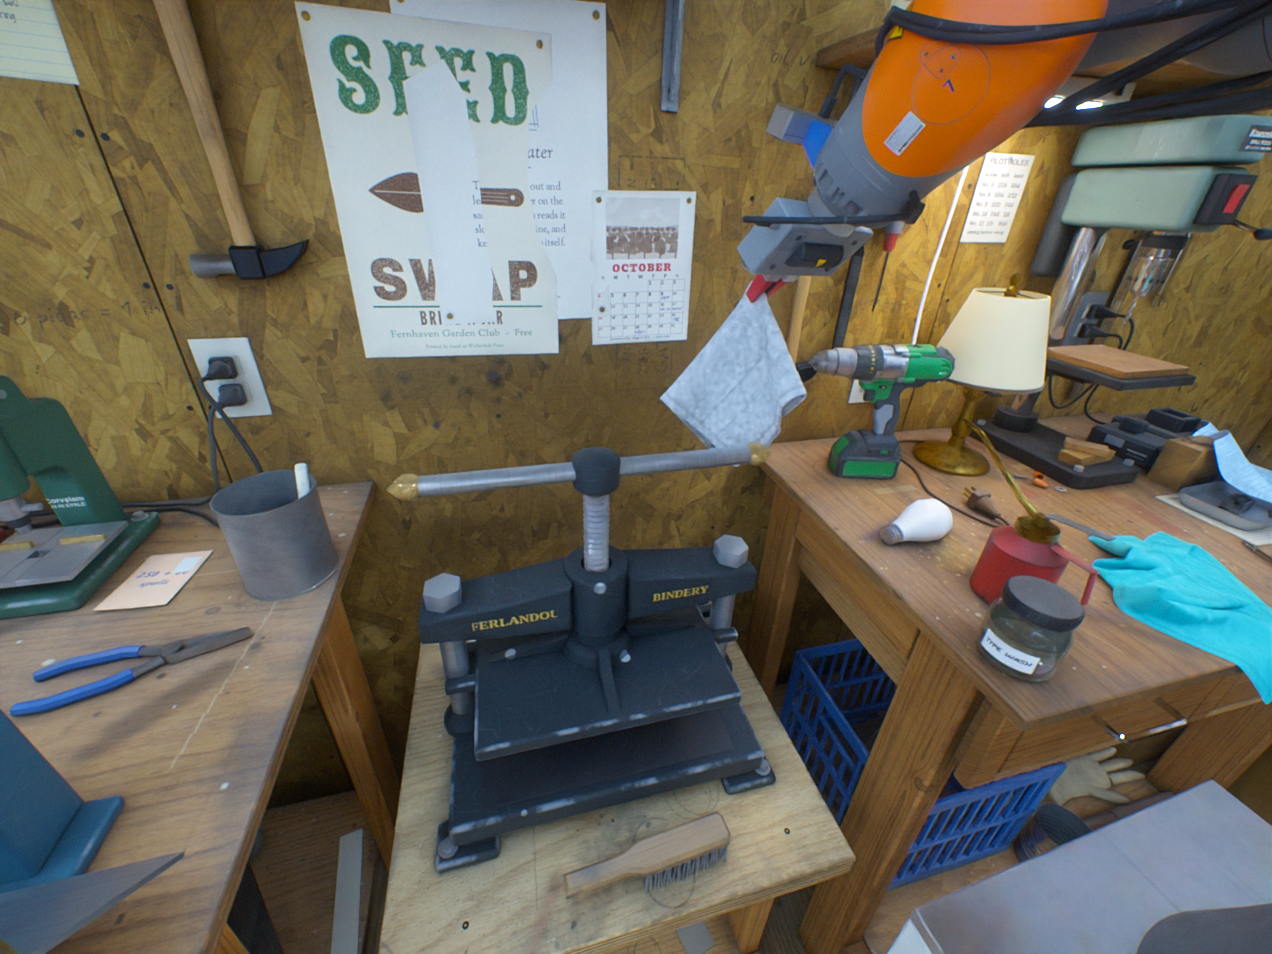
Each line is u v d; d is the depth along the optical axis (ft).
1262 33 0.973
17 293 2.016
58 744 1.420
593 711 2.008
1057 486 2.879
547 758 2.199
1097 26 0.974
